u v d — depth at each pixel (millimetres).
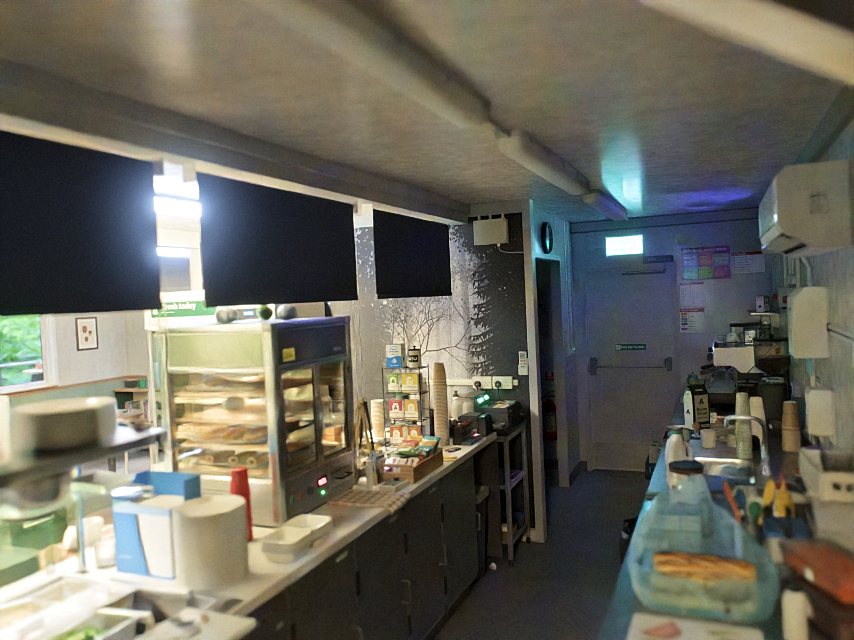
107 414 2118
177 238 5829
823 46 912
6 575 2359
